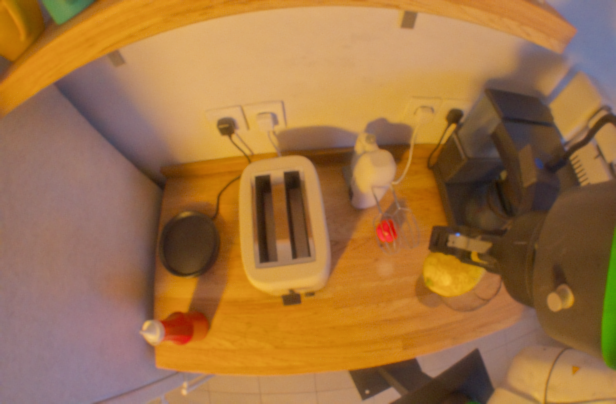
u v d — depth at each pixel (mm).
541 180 143
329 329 525
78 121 344
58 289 271
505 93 391
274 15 309
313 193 447
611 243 53
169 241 582
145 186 612
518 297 131
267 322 529
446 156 589
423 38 357
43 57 107
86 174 379
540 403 255
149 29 134
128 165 533
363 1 144
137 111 432
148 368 474
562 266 79
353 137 630
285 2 141
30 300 201
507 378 347
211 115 482
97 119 414
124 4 107
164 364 471
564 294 72
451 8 143
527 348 363
